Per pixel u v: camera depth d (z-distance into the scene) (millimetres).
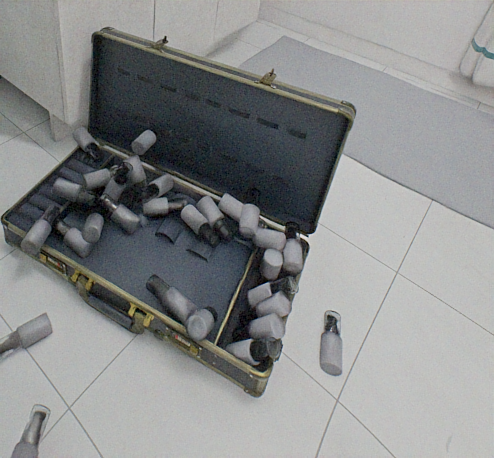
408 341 781
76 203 941
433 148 1210
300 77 1484
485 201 1052
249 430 662
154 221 916
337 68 1542
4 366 716
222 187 951
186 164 986
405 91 1436
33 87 1128
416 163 1155
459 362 764
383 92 1432
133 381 706
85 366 721
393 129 1273
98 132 1083
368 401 703
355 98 1397
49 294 820
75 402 679
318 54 1616
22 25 1039
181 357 739
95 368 719
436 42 1440
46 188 947
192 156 969
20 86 1182
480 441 692
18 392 687
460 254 936
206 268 833
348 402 699
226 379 715
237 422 668
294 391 706
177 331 716
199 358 719
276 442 653
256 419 673
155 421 664
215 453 639
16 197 1007
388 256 922
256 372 658
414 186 1081
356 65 1562
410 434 680
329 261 906
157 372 718
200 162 964
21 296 814
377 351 763
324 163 821
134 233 890
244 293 823
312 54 1615
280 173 874
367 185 1090
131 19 1090
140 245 867
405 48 1514
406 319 813
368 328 795
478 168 1141
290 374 725
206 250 852
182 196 960
